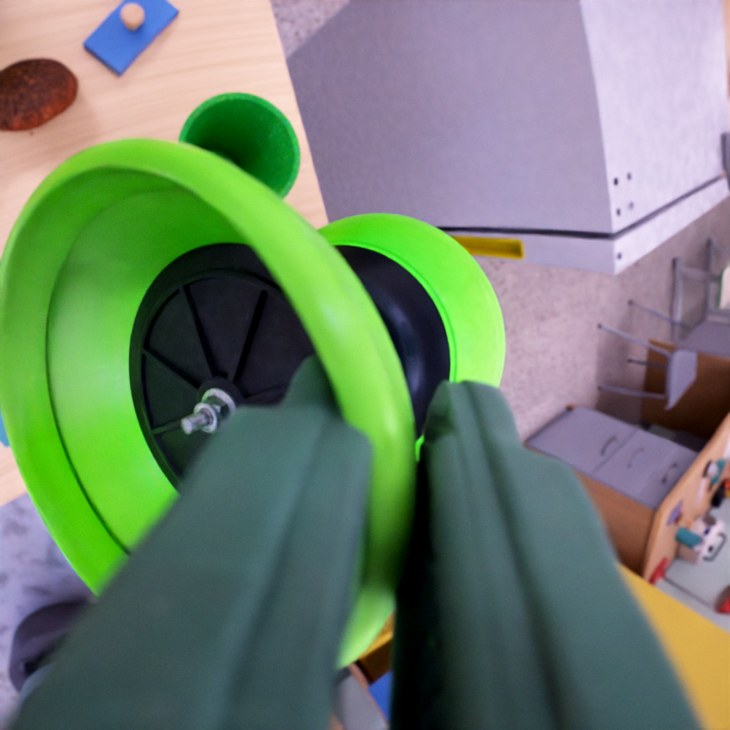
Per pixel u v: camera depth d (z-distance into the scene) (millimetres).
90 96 266
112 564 105
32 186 267
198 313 103
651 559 1410
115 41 251
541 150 440
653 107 405
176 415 116
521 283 1607
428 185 637
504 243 586
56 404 109
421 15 456
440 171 598
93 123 275
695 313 2778
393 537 53
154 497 123
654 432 2570
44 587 398
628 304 2126
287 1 875
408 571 58
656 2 360
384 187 735
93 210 76
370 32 542
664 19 376
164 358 112
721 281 1952
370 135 685
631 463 1528
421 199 670
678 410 2374
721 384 2051
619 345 2190
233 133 294
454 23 427
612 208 407
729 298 2089
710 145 514
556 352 1865
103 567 103
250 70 321
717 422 2151
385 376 51
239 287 95
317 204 394
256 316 94
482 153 515
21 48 227
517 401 1811
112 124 282
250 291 94
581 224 449
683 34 405
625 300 2096
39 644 367
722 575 1579
